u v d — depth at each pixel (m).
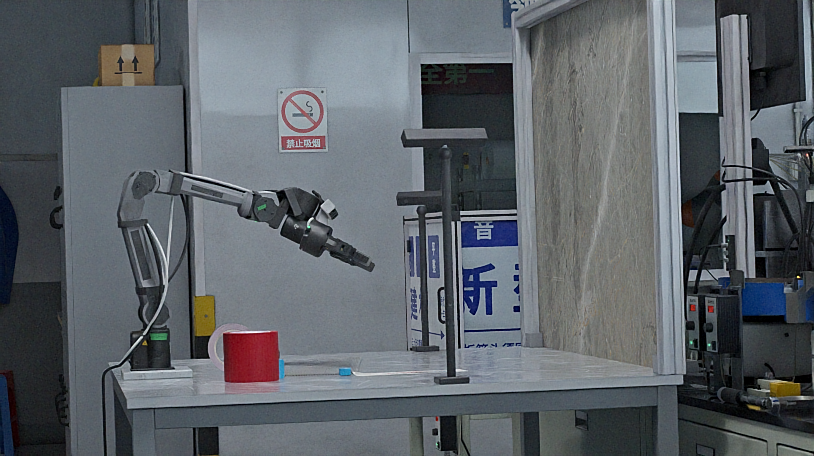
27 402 11.210
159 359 4.153
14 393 11.112
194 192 4.191
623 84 4.144
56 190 8.202
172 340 7.950
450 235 3.754
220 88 7.751
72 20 11.287
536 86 4.883
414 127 7.916
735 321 3.972
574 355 4.503
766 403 3.706
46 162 11.248
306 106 7.814
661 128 3.802
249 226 7.768
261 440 7.767
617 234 4.220
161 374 4.111
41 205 11.239
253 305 7.767
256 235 7.773
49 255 11.245
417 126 7.919
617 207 4.214
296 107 7.806
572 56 4.540
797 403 3.706
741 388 3.983
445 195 3.752
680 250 3.806
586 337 4.489
